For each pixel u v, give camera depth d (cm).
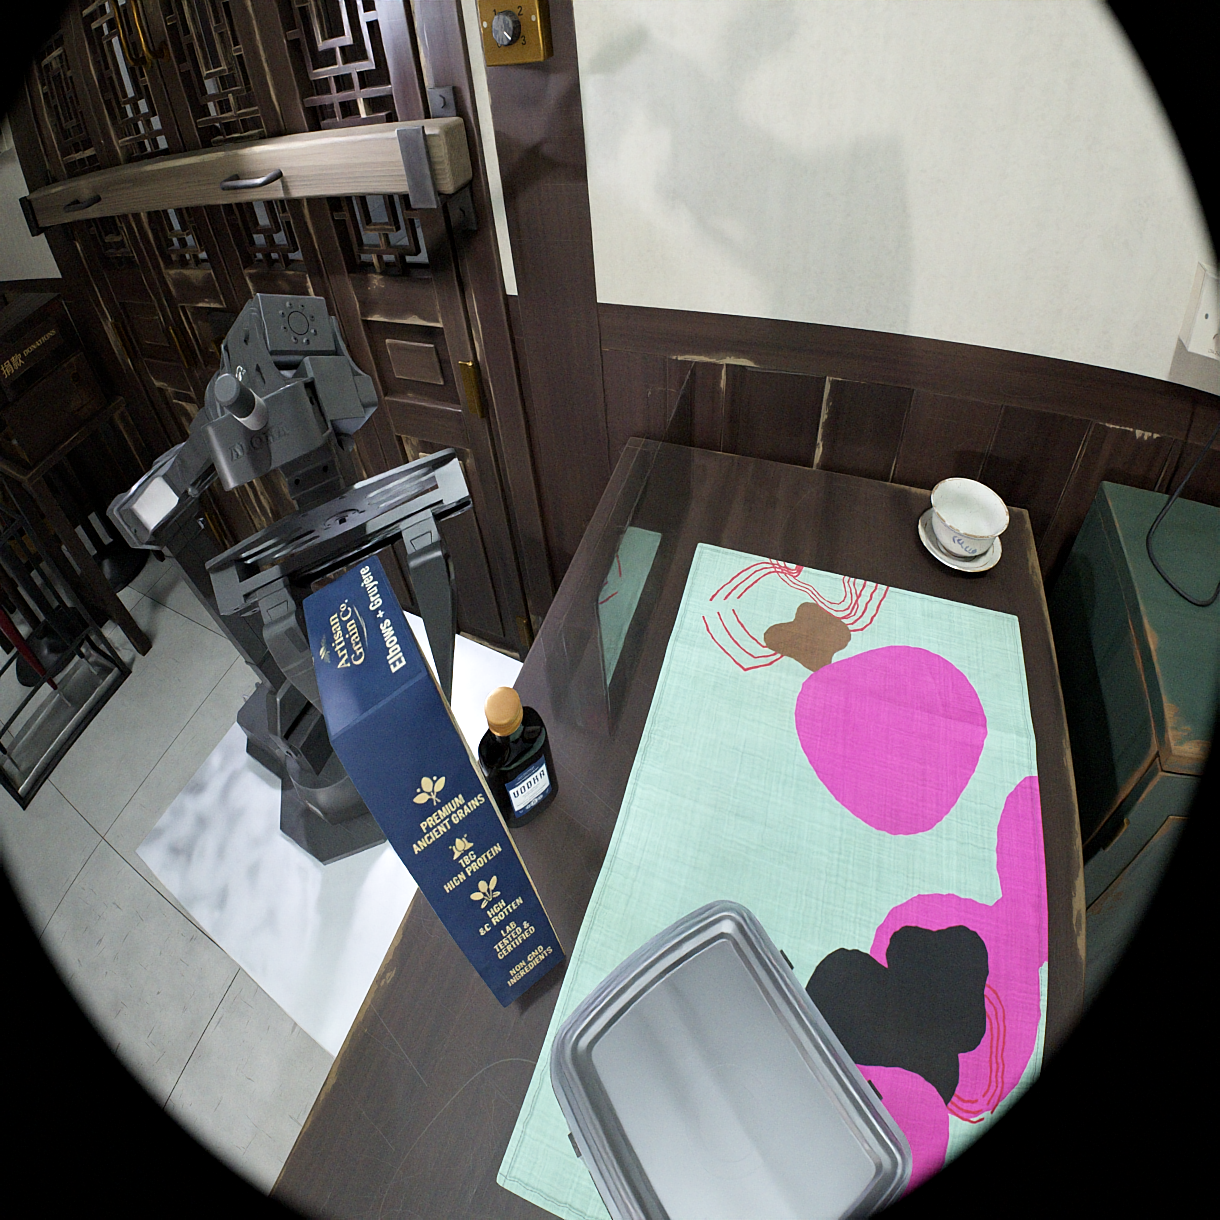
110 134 108.1
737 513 81.3
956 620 65.1
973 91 55.9
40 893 124.9
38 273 152.9
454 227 88.2
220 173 91.5
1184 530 59.9
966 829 49.7
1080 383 66.1
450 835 25.9
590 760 59.3
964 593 67.6
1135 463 67.6
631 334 88.6
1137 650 53.8
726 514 81.4
